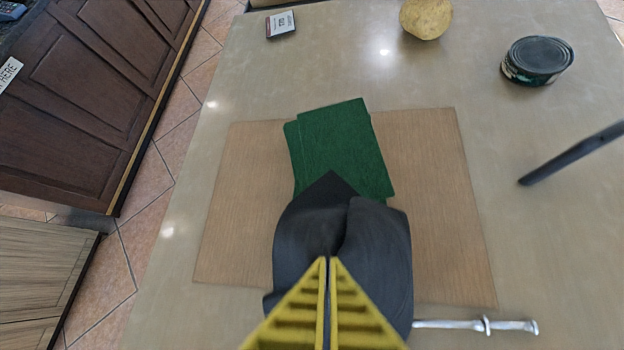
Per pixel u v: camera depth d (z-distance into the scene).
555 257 0.293
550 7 0.450
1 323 1.078
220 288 0.360
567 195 0.317
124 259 1.424
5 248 1.082
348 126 0.386
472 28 0.467
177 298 0.367
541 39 0.390
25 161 1.105
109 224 1.554
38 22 1.143
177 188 0.453
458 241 0.318
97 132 1.390
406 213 0.346
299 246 0.246
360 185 0.342
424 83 0.437
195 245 0.397
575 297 0.274
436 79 0.435
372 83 0.462
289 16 0.580
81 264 1.367
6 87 1.039
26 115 1.107
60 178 1.231
